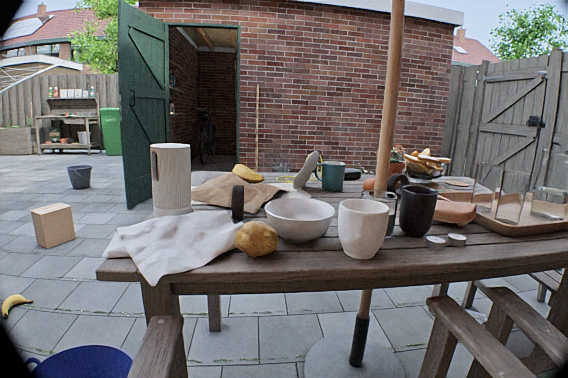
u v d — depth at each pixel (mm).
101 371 840
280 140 3608
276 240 502
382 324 1369
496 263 525
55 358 755
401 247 570
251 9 3199
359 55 3488
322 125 3635
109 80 5991
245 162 3615
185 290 520
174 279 442
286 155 3664
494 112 3151
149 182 3045
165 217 533
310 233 526
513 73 2846
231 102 6356
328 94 3552
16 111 5783
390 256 527
